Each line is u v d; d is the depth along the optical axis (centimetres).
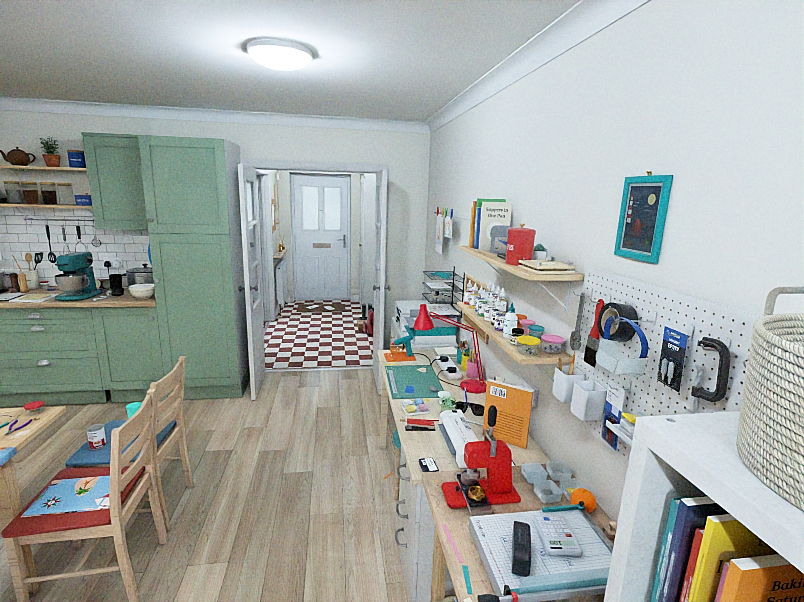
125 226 351.1
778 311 88.1
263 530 233.3
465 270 297.5
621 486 136.9
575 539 124.0
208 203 333.3
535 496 151.4
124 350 350.1
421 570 176.5
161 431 243.5
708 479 57.4
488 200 218.2
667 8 116.7
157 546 220.8
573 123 162.7
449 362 271.3
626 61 133.2
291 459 295.6
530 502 148.3
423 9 153.5
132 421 181.1
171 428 247.9
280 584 201.7
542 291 187.8
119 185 344.0
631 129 131.1
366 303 635.7
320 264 721.2
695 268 108.3
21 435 183.3
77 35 191.8
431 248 400.4
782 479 51.9
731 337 95.8
